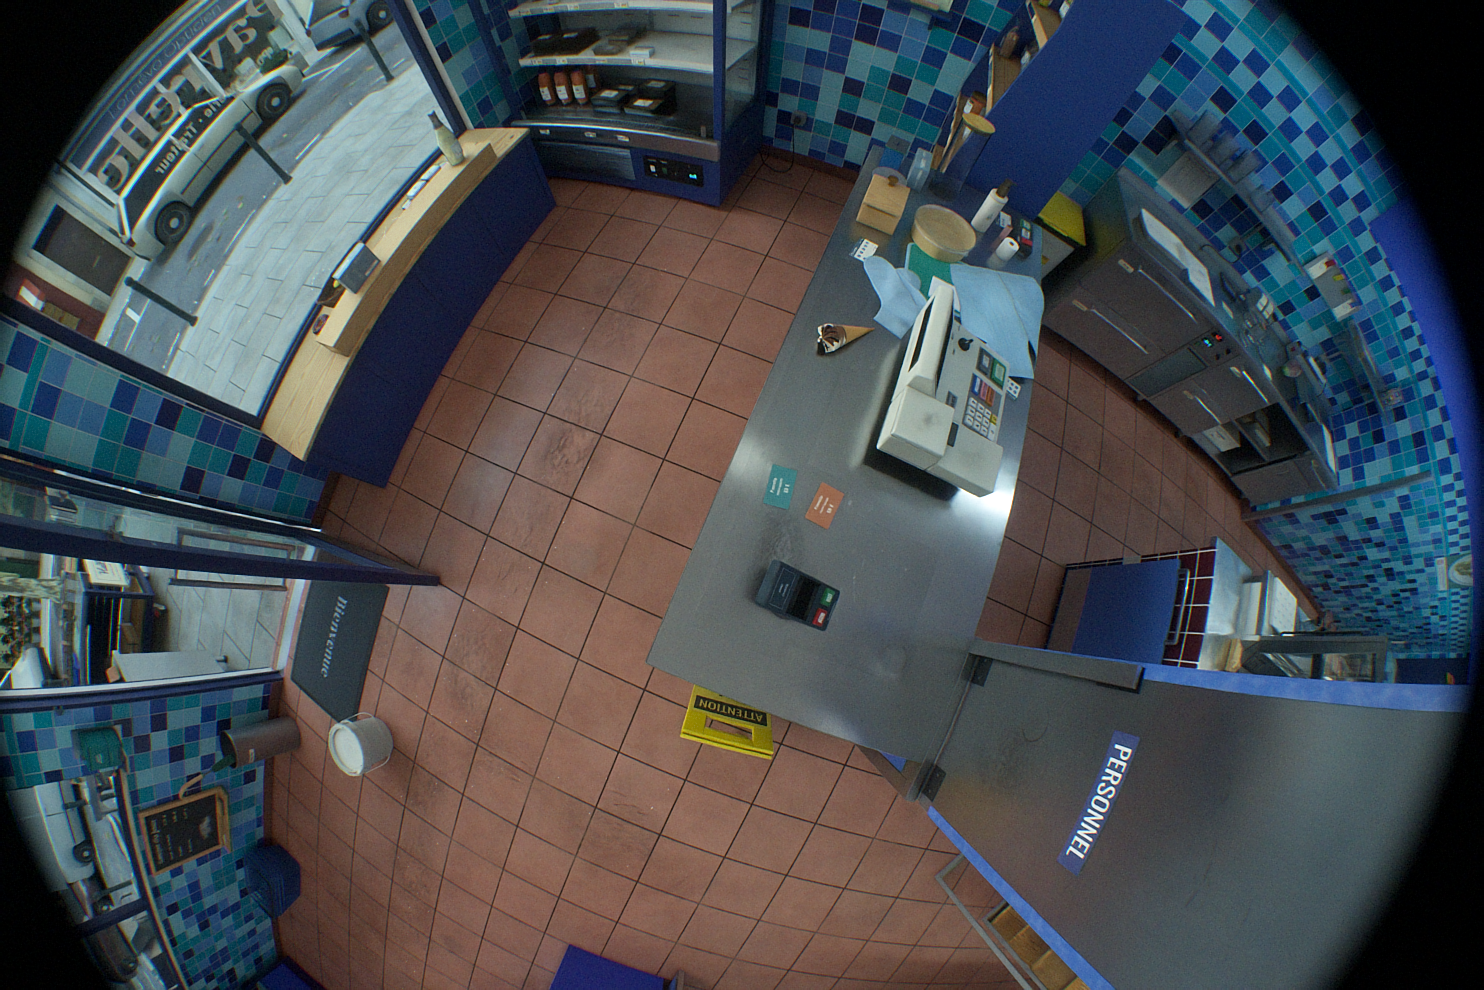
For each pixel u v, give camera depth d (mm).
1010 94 678
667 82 1517
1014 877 440
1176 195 980
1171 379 1522
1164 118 704
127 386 507
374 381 1463
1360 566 994
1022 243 987
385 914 1454
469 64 1132
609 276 1934
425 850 1542
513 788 1613
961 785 697
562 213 1999
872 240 995
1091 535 1795
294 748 1540
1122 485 1836
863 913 1543
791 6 1070
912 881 1567
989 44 902
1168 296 1119
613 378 1857
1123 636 1200
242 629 1655
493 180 1487
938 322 744
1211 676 291
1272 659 783
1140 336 1446
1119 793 353
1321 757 112
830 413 923
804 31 1192
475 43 1058
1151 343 1431
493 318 1902
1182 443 1889
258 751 1260
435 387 1851
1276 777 154
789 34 1231
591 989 1252
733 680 848
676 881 1568
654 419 1833
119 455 540
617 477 1798
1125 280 1248
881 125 1593
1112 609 1307
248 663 1629
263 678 1488
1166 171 917
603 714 1670
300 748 1580
